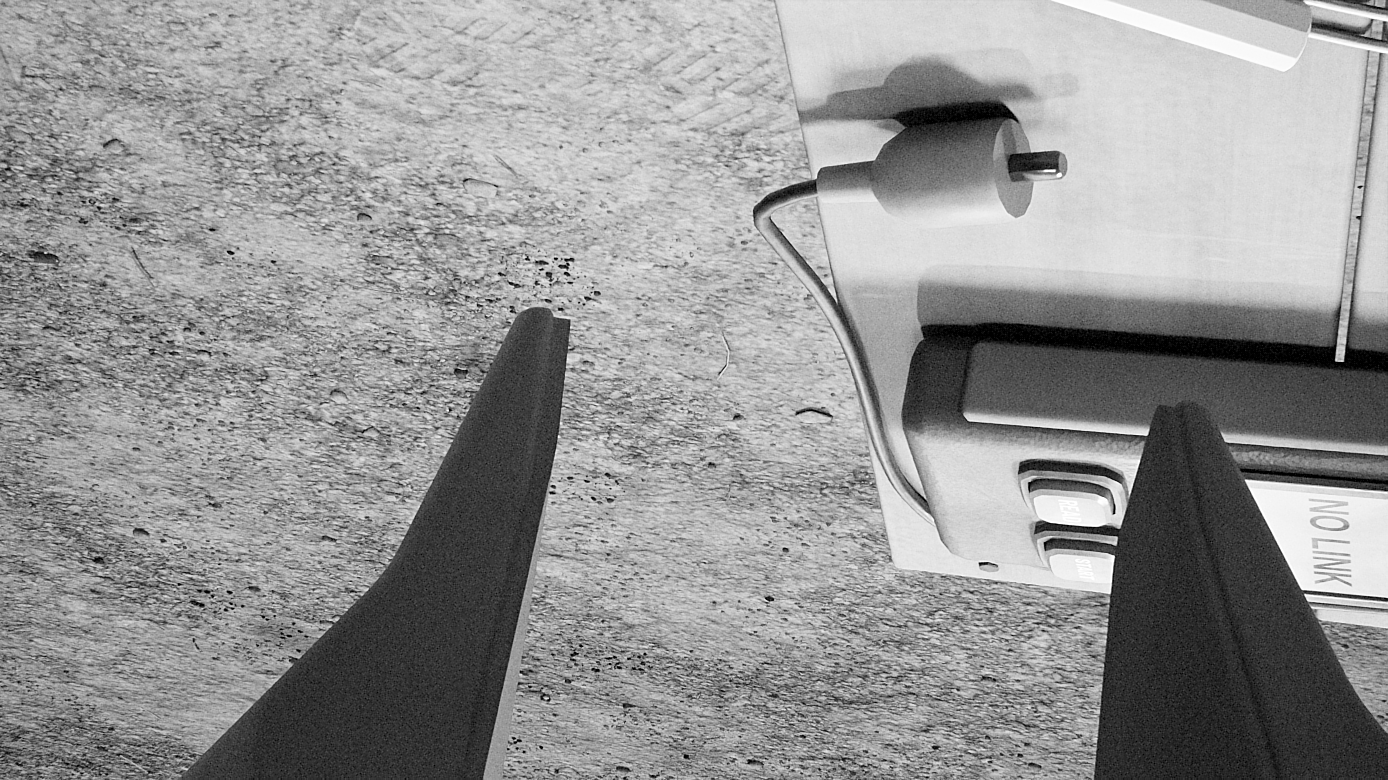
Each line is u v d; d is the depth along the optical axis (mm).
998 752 2908
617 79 1873
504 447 165
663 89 1874
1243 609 163
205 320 2324
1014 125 642
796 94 654
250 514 2692
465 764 143
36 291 2332
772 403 2271
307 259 2192
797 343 2169
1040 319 728
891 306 737
